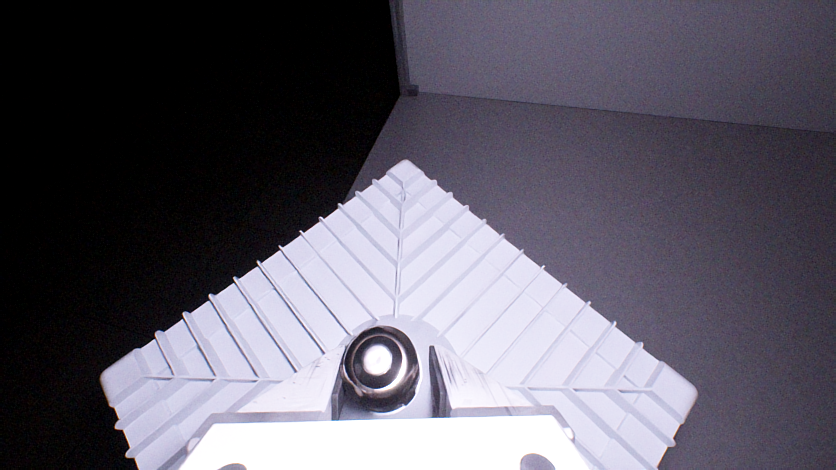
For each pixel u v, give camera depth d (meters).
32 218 1.844
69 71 1.968
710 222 0.495
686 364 0.384
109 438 1.172
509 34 0.605
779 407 0.353
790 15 0.483
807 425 0.342
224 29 2.923
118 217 1.805
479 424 0.072
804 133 0.593
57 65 1.912
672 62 0.570
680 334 0.404
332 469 0.059
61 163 2.062
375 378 0.102
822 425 0.342
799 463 0.325
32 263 1.657
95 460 1.135
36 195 1.955
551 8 0.556
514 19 0.584
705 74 0.570
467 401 0.098
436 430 0.070
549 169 0.582
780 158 0.561
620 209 0.521
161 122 2.318
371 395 0.103
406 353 0.110
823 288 0.426
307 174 1.907
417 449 0.064
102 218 1.809
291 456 0.062
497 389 0.104
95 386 1.282
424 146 0.640
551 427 0.071
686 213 0.508
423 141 0.649
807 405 0.353
